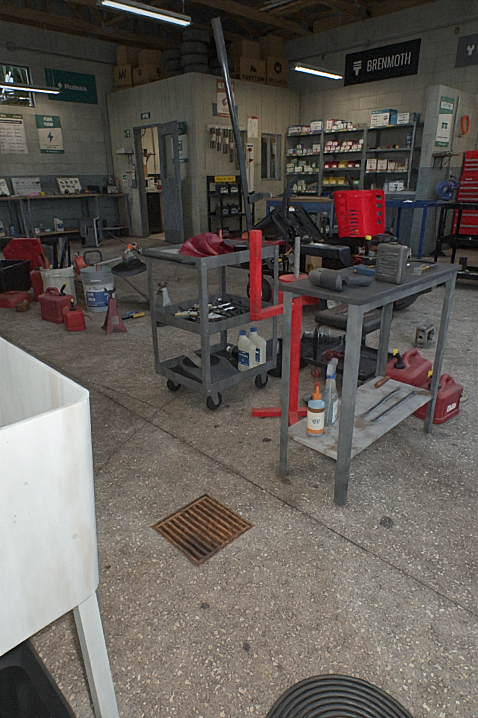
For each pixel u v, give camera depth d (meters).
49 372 0.696
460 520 1.610
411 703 1.055
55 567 0.649
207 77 7.531
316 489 1.781
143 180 9.196
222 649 1.183
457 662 1.142
